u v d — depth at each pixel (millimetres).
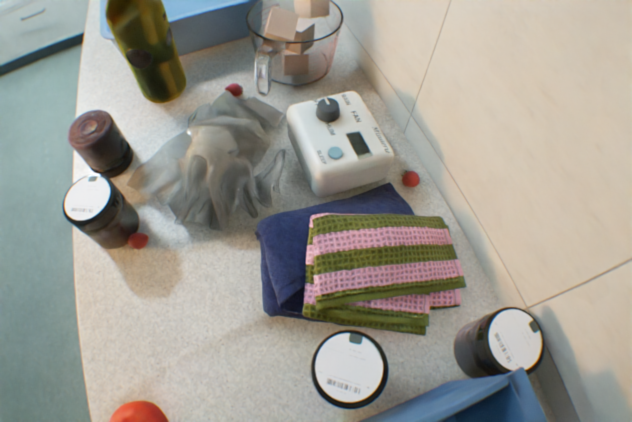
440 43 366
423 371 359
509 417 245
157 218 451
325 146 423
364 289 373
